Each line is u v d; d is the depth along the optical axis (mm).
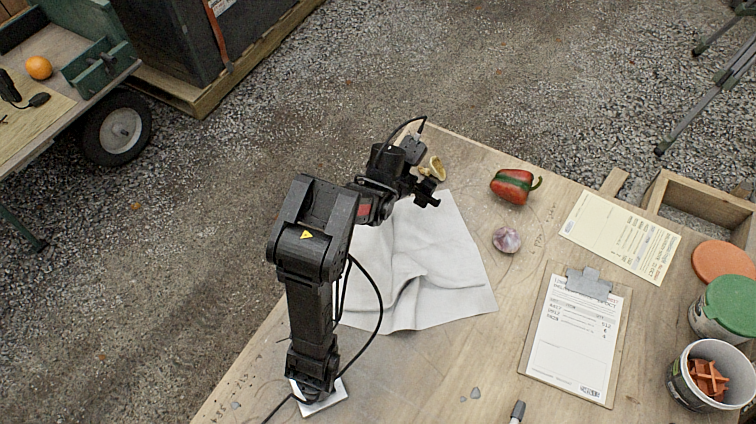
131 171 2159
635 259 1033
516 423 838
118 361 1713
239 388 908
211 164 2170
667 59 2487
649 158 2156
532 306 984
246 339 1748
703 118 2271
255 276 1877
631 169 2125
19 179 2144
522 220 1090
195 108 2229
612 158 2160
